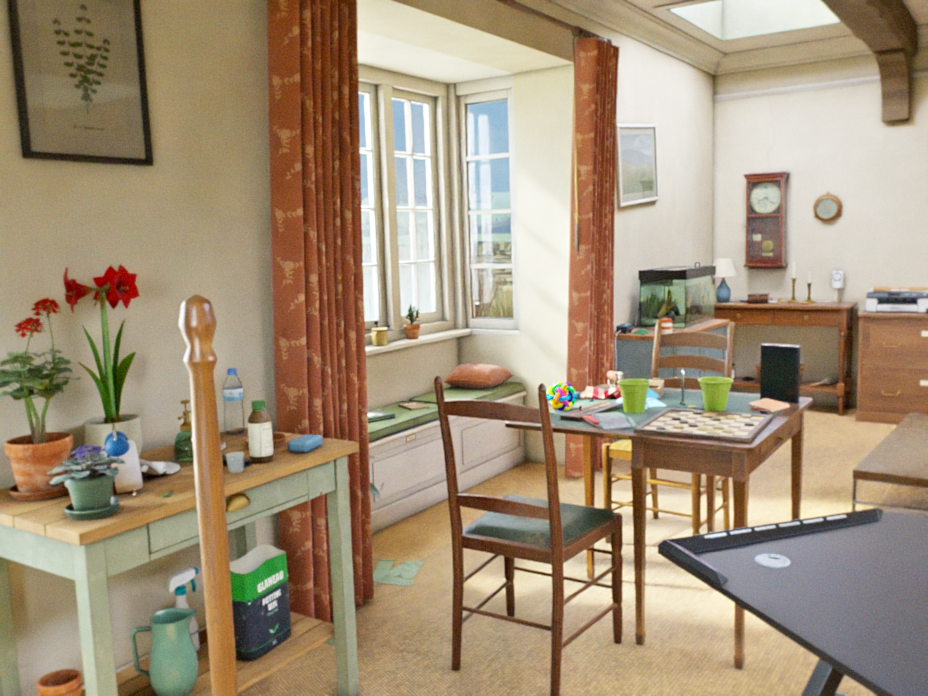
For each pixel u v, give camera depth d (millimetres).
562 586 2536
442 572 3557
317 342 2903
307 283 2882
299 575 2946
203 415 965
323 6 2821
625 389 3054
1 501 2047
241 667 2386
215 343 2731
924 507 3666
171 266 2579
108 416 2281
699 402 3234
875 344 5919
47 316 2058
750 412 3026
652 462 2757
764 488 4556
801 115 6458
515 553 2609
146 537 1969
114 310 2424
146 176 2493
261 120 2852
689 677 2651
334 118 2907
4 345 2168
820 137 6405
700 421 2861
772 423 2844
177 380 2615
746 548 1661
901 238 6195
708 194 6791
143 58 2442
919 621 1331
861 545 1656
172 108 2558
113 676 1903
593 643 2893
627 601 3215
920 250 6139
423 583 3449
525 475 4963
